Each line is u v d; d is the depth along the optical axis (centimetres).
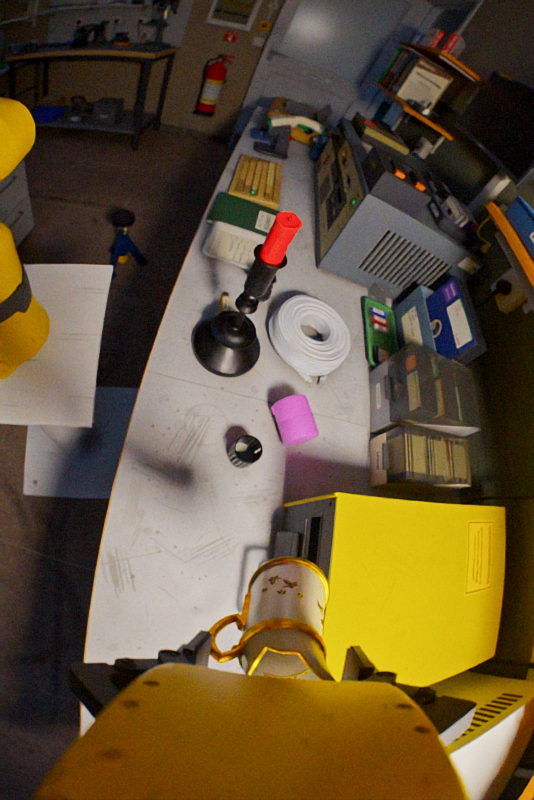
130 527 44.1
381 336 76.6
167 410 53.5
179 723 5.0
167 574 42.7
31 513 97.1
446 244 63.6
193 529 46.8
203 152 224.5
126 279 150.4
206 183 204.0
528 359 54.9
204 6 119.6
